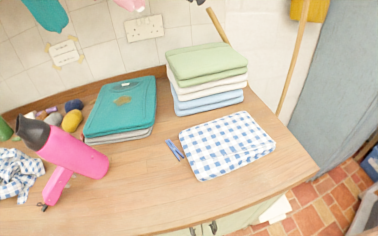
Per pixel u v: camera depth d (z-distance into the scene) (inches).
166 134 18.13
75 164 10.85
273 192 12.32
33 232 9.22
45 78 21.21
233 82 19.32
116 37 21.58
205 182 13.65
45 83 21.72
